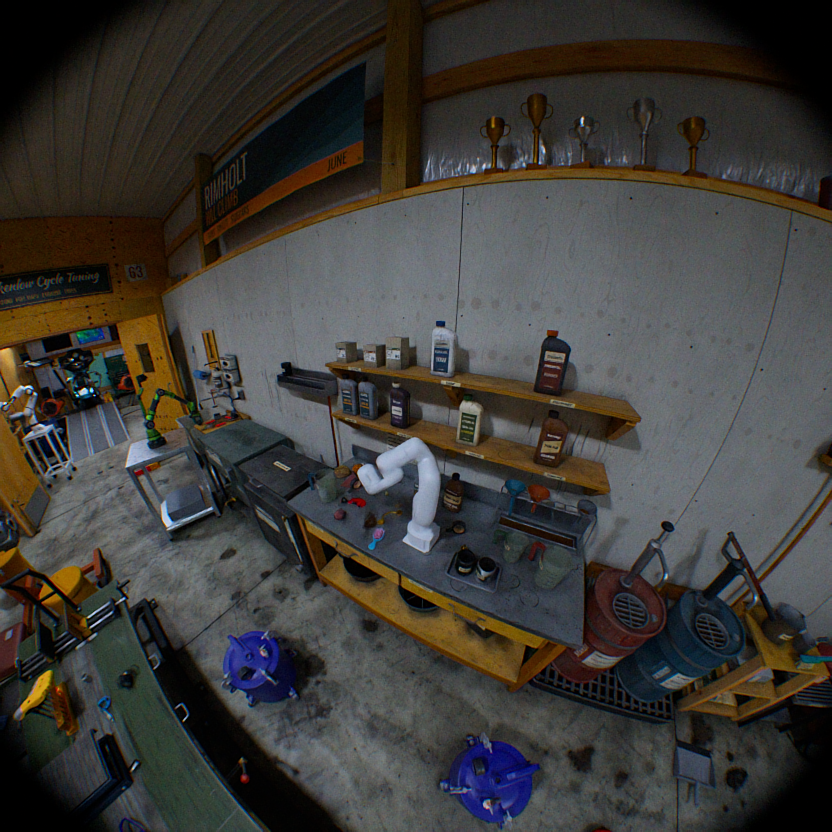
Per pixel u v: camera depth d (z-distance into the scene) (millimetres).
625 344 794
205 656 1137
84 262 1869
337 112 879
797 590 587
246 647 984
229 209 1500
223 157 1572
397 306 1196
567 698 1017
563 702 1014
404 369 1178
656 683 769
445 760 817
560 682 1032
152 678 648
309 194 1337
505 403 1121
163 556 1735
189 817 282
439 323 977
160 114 895
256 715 919
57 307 1752
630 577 928
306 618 1499
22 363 2893
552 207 730
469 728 953
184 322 2668
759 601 717
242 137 1390
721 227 476
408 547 1110
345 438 1784
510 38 544
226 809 344
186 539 1952
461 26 572
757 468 640
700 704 741
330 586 1743
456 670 1244
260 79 906
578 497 1103
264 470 1600
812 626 532
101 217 1832
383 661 1289
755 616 678
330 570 1656
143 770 348
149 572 1563
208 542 1968
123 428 3781
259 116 1214
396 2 502
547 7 403
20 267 1229
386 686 1158
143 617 1230
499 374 1085
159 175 1590
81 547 1554
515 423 1133
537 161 703
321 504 1346
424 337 1192
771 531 644
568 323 870
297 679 1140
